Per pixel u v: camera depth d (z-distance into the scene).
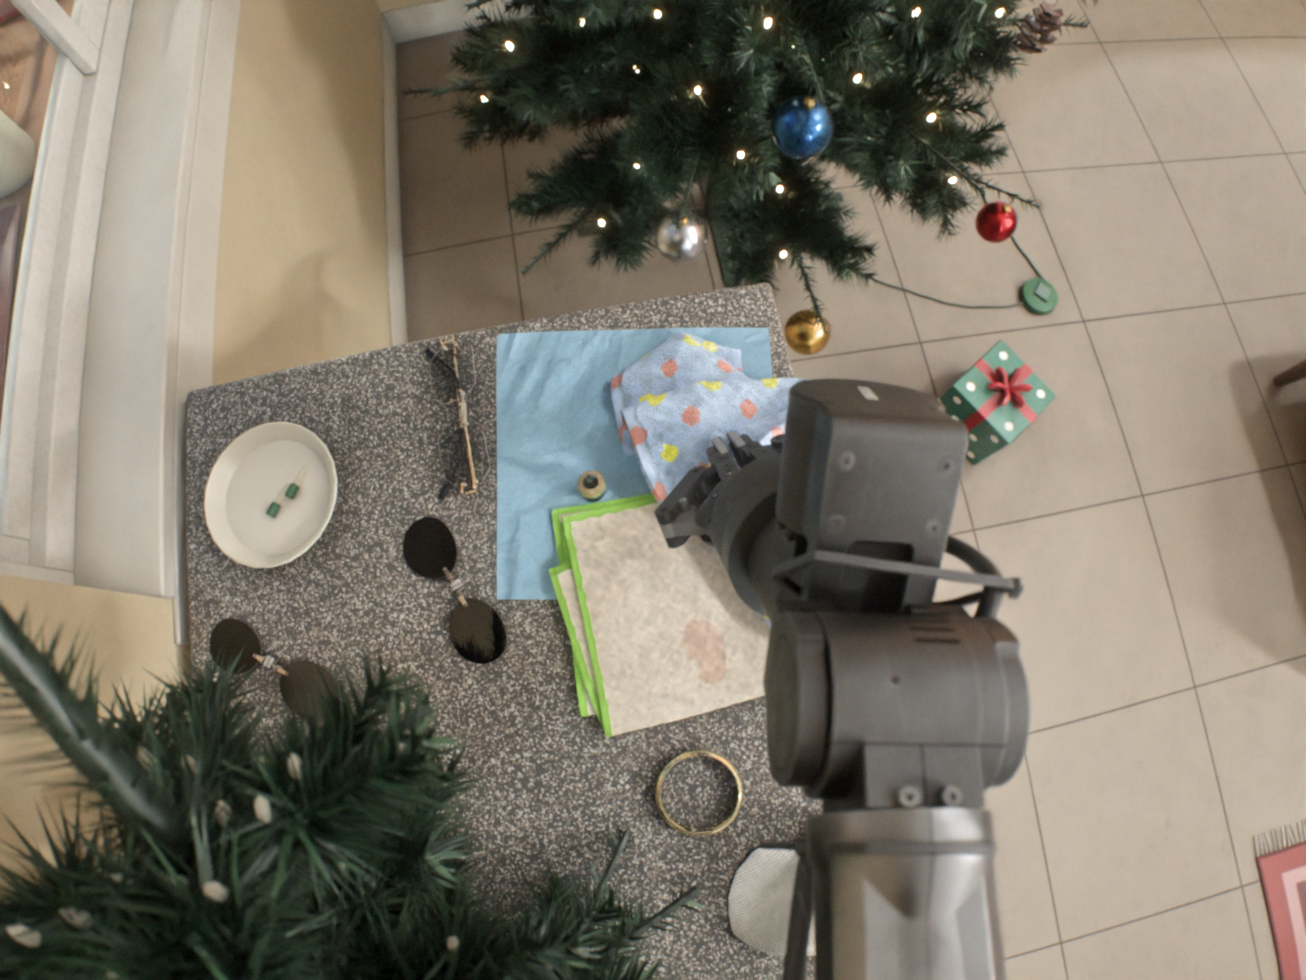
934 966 0.154
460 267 1.417
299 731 0.235
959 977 0.153
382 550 0.525
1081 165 1.460
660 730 0.491
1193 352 1.347
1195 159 1.466
